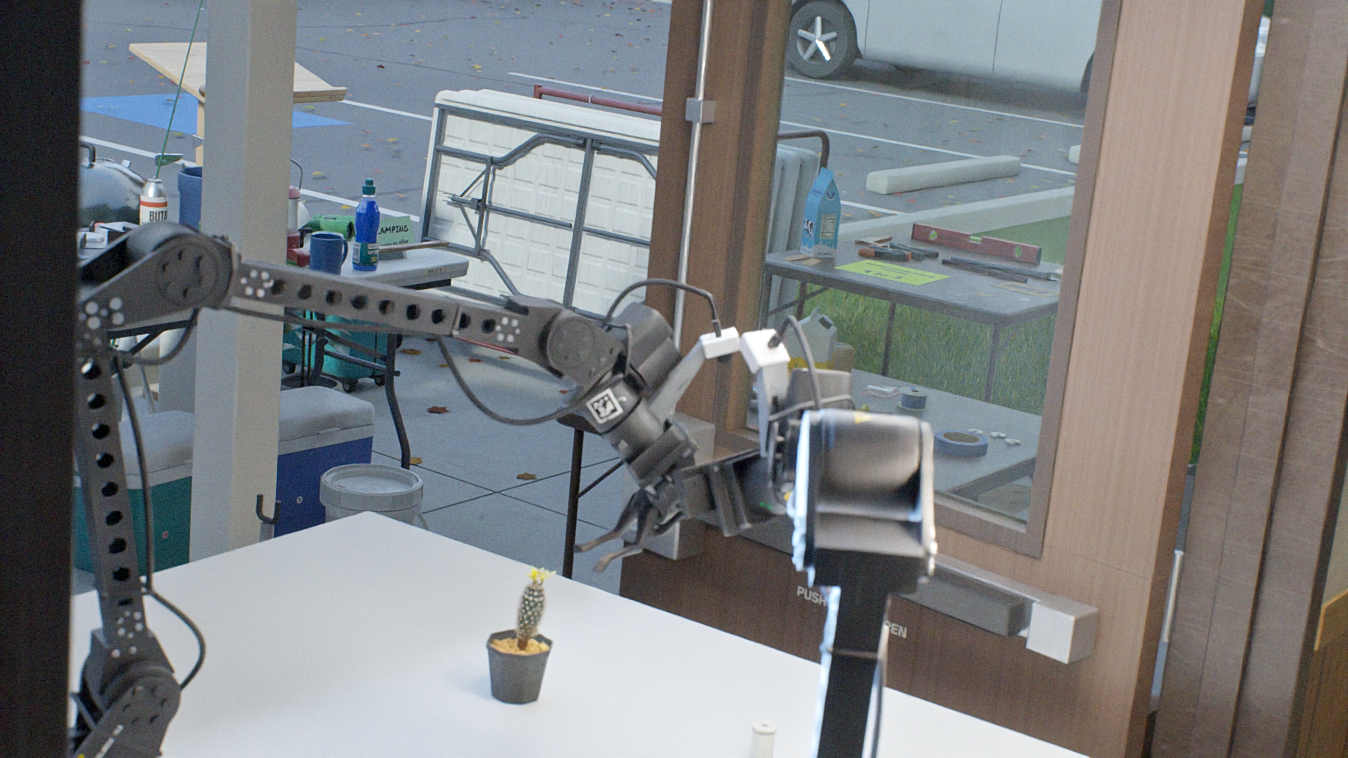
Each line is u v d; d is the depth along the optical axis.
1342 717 2.553
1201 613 2.420
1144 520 2.392
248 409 3.702
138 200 5.888
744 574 2.841
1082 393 2.429
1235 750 2.421
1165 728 2.470
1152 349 2.357
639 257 7.057
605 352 2.002
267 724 2.236
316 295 1.844
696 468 1.910
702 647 2.569
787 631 2.799
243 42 3.520
